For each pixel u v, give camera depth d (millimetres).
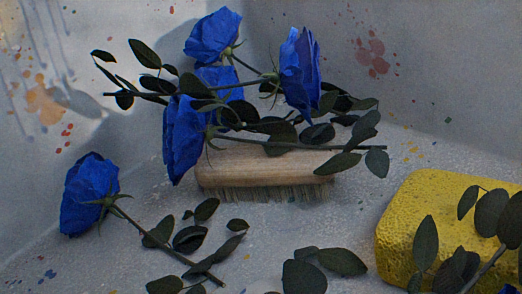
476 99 566
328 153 524
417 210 430
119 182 581
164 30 587
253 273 458
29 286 437
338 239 493
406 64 591
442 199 441
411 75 596
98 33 505
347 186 560
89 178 472
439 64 566
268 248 484
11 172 449
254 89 758
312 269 438
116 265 465
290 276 427
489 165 584
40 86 457
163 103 518
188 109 481
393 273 427
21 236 475
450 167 583
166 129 475
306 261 470
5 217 452
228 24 586
